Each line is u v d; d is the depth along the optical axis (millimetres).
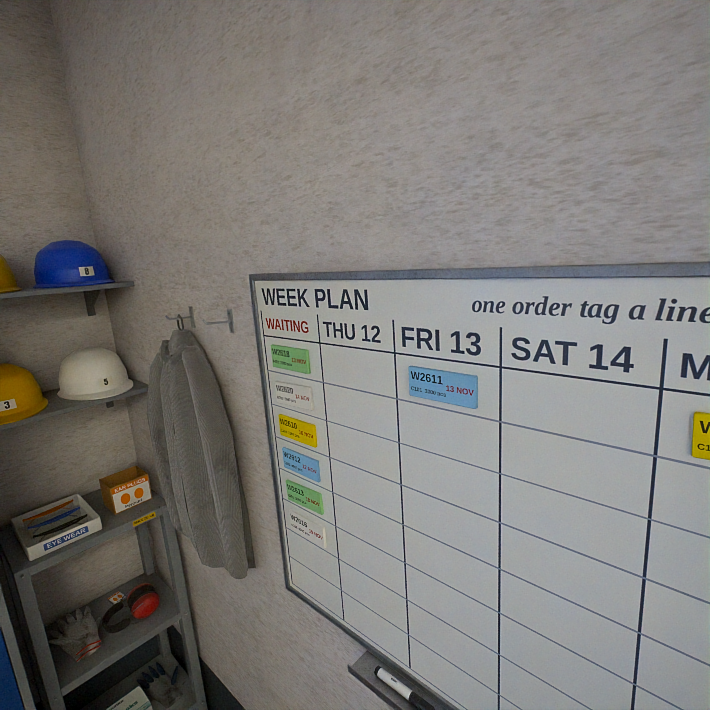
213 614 1592
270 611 1277
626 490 533
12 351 1483
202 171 1043
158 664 1897
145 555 1842
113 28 1195
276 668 1328
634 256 488
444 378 670
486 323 613
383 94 664
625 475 530
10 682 1188
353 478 879
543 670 667
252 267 985
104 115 1348
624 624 569
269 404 1031
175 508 1403
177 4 973
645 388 497
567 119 505
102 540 1424
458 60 576
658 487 509
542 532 621
